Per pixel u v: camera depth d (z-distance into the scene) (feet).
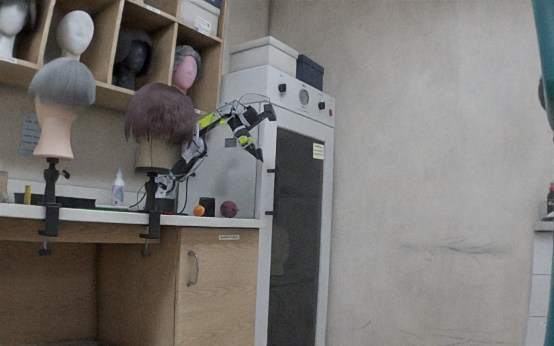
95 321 5.531
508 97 5.990
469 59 6.420
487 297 5.854
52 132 3.331
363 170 7.382
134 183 6.329
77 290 5.349
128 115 4.193
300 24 8.569
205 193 6.540
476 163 6.217
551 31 1.058
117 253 5.361
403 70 7.116
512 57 5.983
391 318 6.739
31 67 4.112
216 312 5.035
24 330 4.654
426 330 6.354
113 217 3.859
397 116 7.105
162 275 4.763
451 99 6.557
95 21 5.400
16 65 4.011
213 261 5.034
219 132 6.508
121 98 5.390
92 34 4.944
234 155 6.266
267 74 6.077
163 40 5.914
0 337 4.372
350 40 7.815
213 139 6.569
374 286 6.999
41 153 3.254
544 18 1.085
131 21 5.767
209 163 6.561
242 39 8.408
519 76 5.900
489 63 6.211
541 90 4.551
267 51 6.384
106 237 4.277
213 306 5.000
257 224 5.554
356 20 7.779
